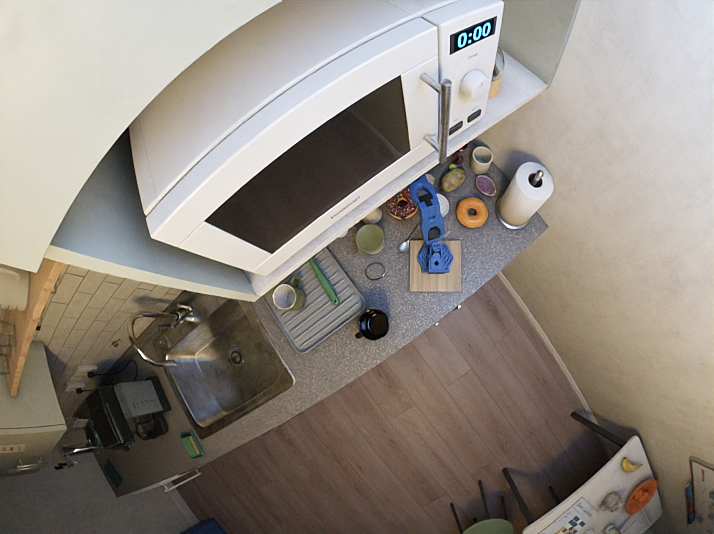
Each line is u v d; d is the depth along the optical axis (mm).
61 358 745
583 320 988
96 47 76
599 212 601
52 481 782
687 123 220
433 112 376
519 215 808
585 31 302
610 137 427
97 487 1149
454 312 1762
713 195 226
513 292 1627
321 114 269
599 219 616
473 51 297
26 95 59
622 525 603
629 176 435
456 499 1490
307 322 984
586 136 494
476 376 1657
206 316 1069
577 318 1033
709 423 300
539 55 433
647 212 430
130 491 996
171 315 968
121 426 779
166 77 123
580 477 1308
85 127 106
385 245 986
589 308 899
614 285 684
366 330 912
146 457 1014
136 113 127
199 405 1077
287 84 251
